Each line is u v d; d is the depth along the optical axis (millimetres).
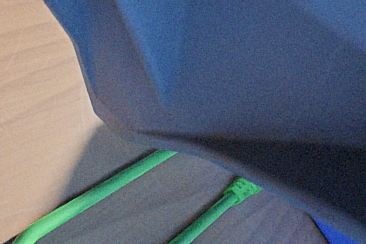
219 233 190
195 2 54
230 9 50
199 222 179
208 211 187
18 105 160
